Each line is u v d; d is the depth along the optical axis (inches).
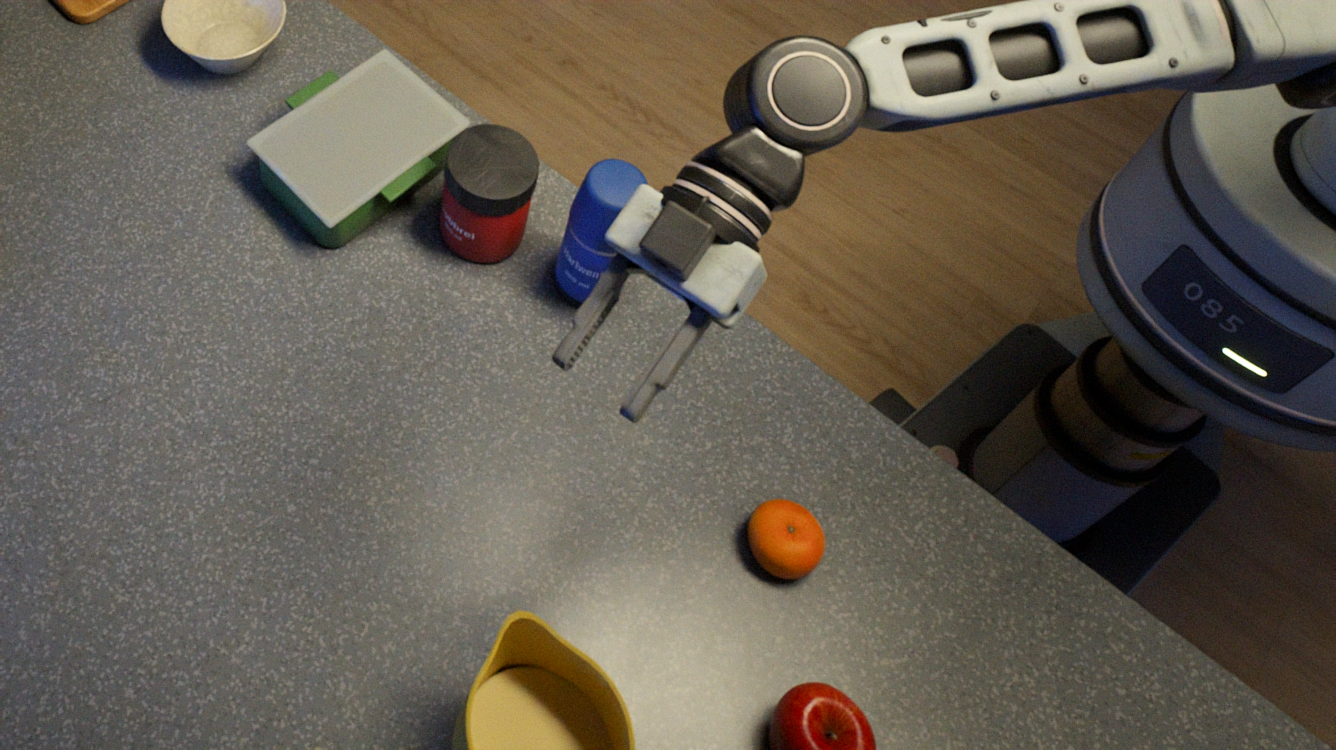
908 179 93.96
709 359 45.43
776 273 88.35
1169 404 54.52
